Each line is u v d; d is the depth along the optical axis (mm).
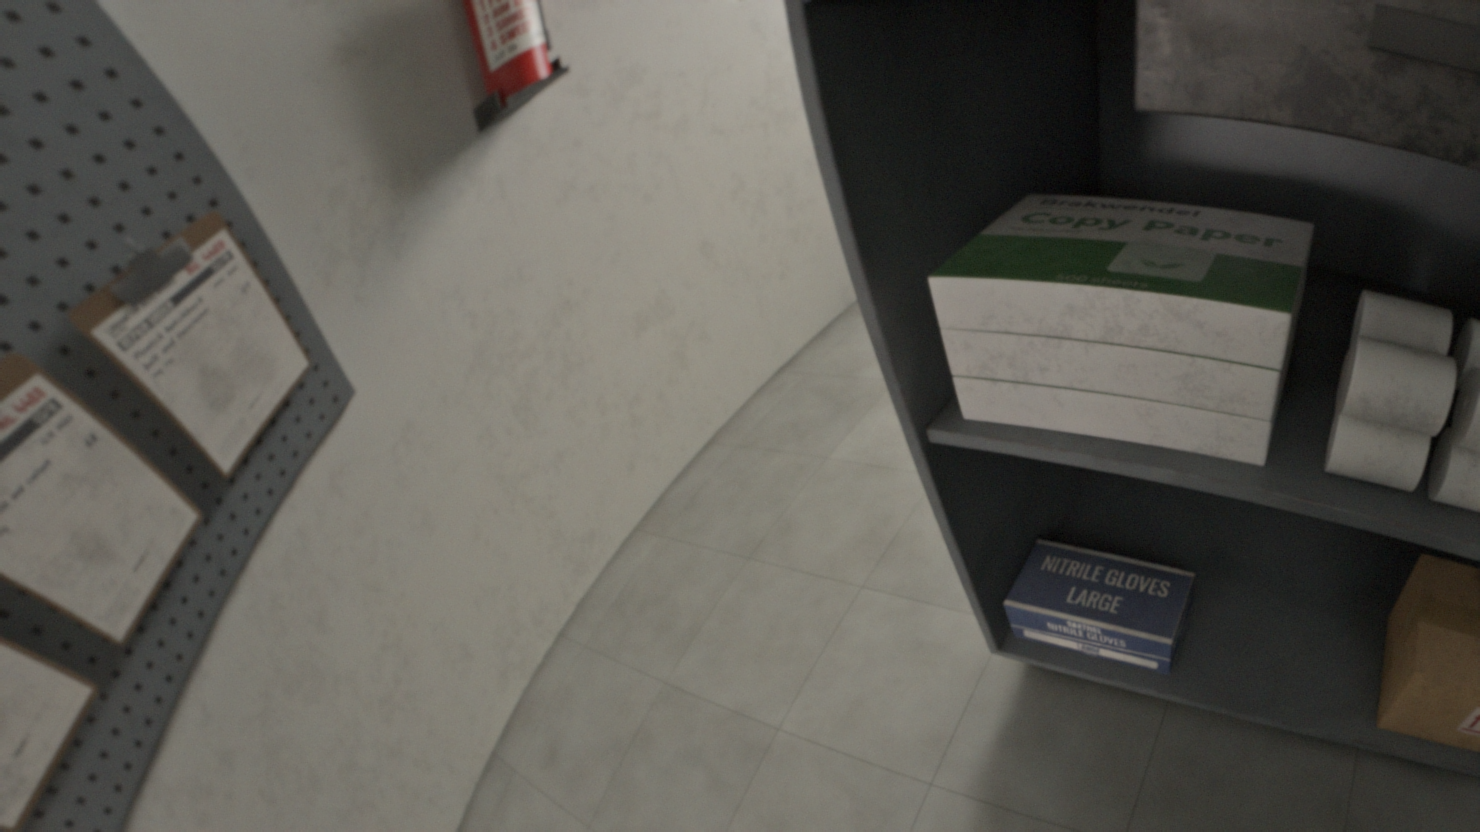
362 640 474
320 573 353
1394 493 545
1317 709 879
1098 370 496
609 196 724
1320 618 960
